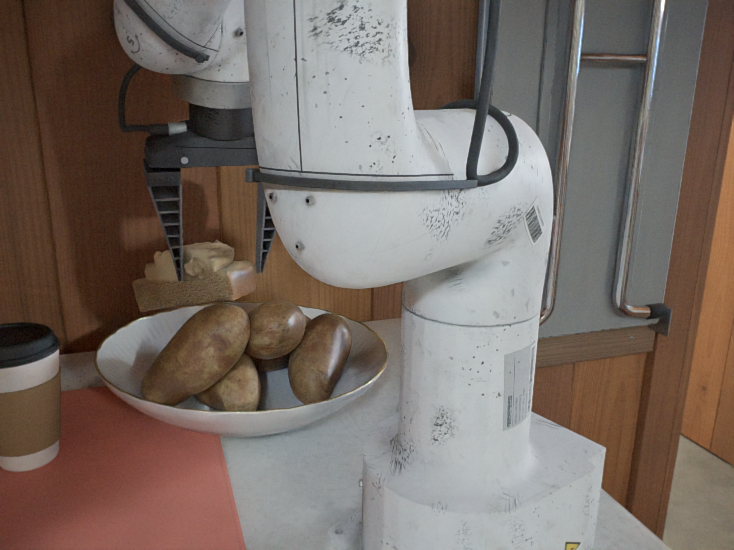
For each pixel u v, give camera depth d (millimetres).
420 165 261
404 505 364
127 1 405
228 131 510
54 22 705
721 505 1971
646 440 1147
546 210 344
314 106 245
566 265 940
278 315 541
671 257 1050
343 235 260
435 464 373
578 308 968
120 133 756
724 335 2148
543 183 338
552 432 433
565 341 1026
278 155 263
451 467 369
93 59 726
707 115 995
